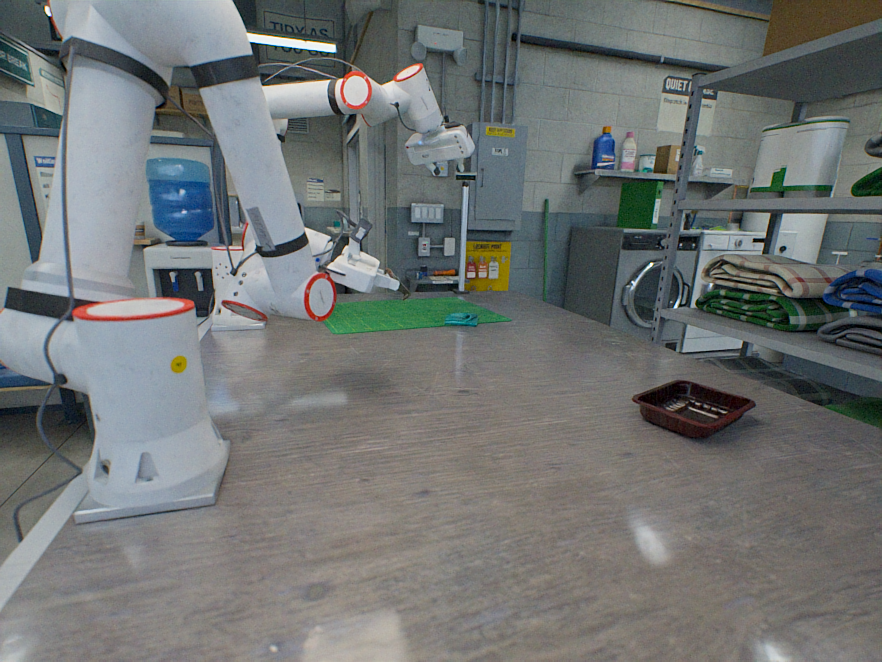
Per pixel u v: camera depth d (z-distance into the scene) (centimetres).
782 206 124.5
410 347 119.5
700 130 345.3
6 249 226.6
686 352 329.9
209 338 121.9
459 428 75.3
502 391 91.7
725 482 62.1
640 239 286.2
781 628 40.0
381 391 89.7
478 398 87.8
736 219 378.0
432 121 119.1
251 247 79.1
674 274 296.7
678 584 44.5
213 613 39.7
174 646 36.6
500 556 47.4
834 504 58.0
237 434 71.0
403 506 54.9
